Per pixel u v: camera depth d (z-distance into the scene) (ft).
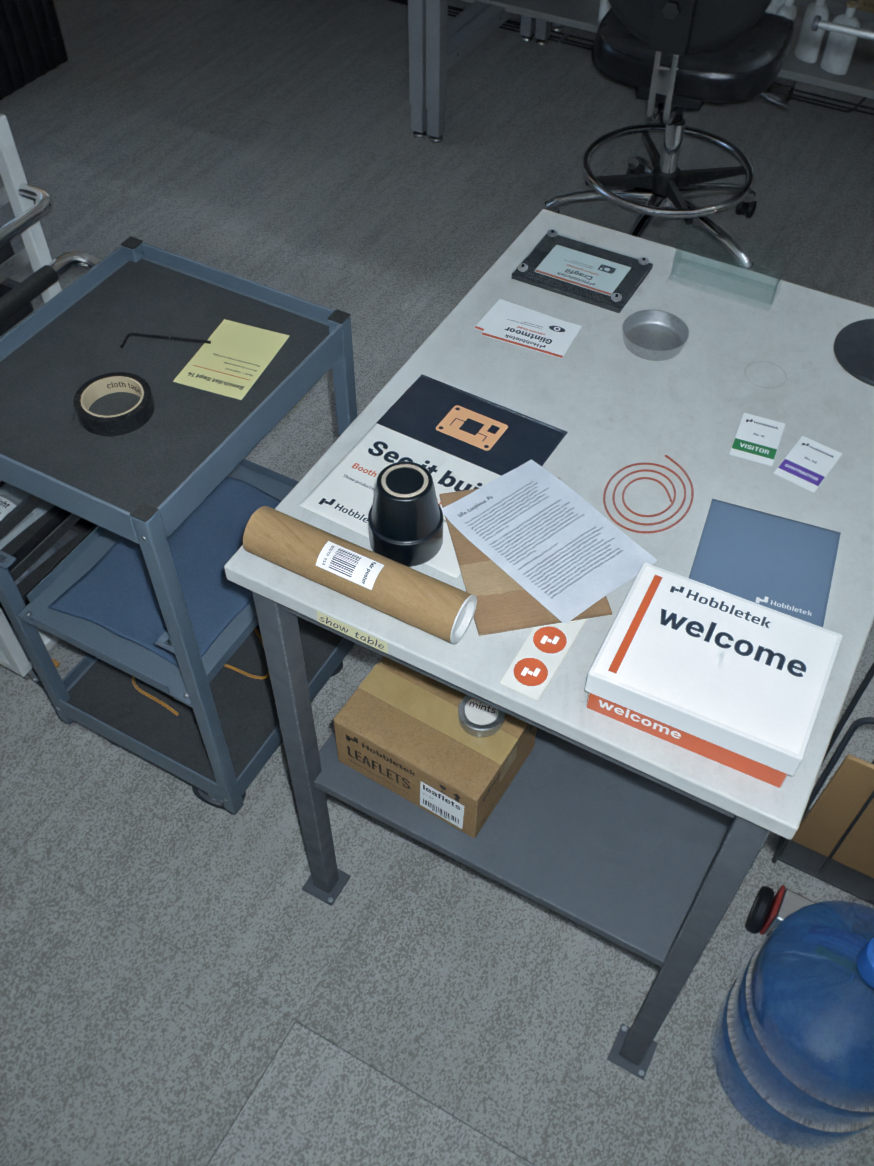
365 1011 5.725
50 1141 5.315
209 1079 5.504
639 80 8.672
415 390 4.492
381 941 5.969
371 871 6.234
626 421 4.376
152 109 12.034
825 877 6.159
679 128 9.422
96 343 4.890
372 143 11.577
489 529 3.967
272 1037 5.638
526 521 3.995
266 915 6.061
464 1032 5.659
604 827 4.996
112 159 11.336
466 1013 5.722
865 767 5.280
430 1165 5.256
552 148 11.529
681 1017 5.714
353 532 3.976
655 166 9.855
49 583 5.641
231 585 5.642
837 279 10.018
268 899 6.122
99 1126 5.360
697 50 8.181
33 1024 5.674
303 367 4.705
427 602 3.550
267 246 10.316
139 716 6.177
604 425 4.360
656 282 4.994
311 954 5.920
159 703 6.222
